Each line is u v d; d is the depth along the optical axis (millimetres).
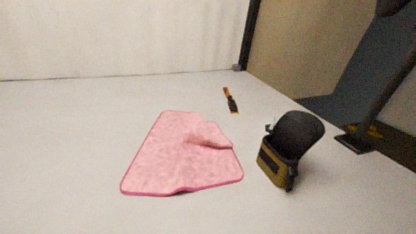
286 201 360
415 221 372
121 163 400
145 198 339
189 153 425
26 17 635
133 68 818
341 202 376
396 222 364
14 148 430
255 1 852
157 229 301
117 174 378
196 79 849
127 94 665
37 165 394
